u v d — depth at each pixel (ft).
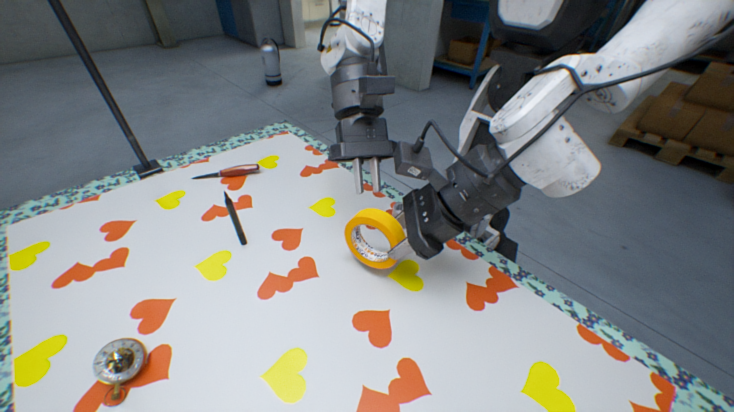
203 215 2.241
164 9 14.957
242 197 2.411
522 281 1.861
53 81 10.964
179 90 10.577
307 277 1.842
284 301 1.714
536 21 1.981
